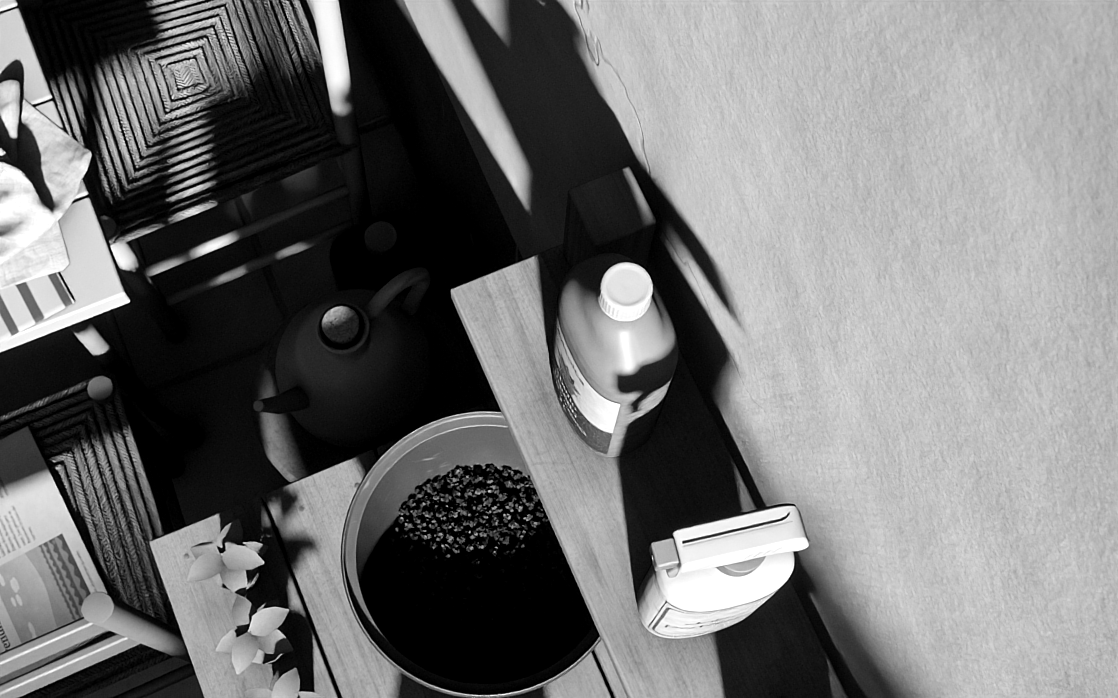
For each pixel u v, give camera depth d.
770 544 0.859
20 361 2.425
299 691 1.356
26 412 1.953
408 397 1.796
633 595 1.114
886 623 0.984
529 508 1.486
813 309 0.880
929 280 0.705
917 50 0.626
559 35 1.216
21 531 1.892
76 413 1.957
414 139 2.440
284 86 2.103
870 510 0.924
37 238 1.686
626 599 1.113
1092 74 0.510
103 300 1.681
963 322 0.687
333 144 2.076
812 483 1.022
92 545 1.904
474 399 1.959
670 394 1.162
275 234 2.502
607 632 1.106
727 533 0.858
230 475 2.376
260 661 1.409
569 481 1.140
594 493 1.137
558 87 1.292
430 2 1.760
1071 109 0.531
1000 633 0.795
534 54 1.332
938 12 0.596
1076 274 0.572
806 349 0.921
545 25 1.249
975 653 0.844
